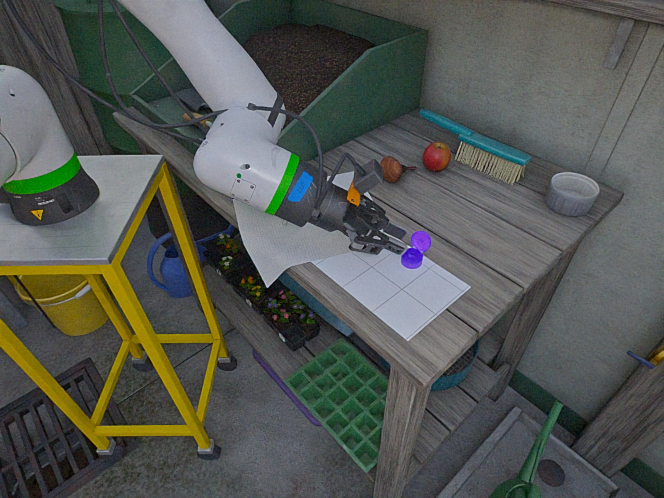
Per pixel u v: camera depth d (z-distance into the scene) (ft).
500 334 4.714
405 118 3.799
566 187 2.949
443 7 3.411
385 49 3.271
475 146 3.139
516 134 3.455
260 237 2.692
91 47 4.640
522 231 2.698
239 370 5.204
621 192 2.971
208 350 5.415
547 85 3.094
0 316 5.860
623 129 2.861
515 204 2.895
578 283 3.674
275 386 5.044
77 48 4.768
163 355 3.196
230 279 5.061
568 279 3.730
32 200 2.572
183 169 3.270
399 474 3.194
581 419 4.380
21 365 3.202
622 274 3.342
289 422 4.731
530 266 2.479
